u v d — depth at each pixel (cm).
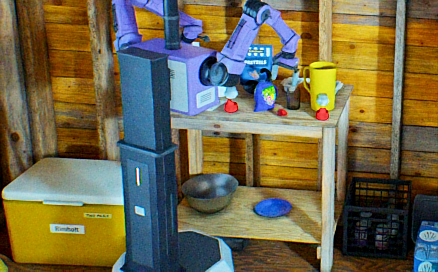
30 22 393.2
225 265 322.0
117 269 319.1
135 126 292.3
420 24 386.7
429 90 397.1
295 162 417.5
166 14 293.7
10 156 408.3
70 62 412.3
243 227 365.4
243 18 291.6
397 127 389.1
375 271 360.0
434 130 403.6
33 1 394.8
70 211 349.9
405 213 362.6
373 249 377.1
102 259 357.4
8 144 406.2
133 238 306.5
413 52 391.8
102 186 354.9
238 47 289.3
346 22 390.3
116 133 419.2
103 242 354.2
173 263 307.4
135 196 299.7
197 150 395.1
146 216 299.6
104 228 351.7
